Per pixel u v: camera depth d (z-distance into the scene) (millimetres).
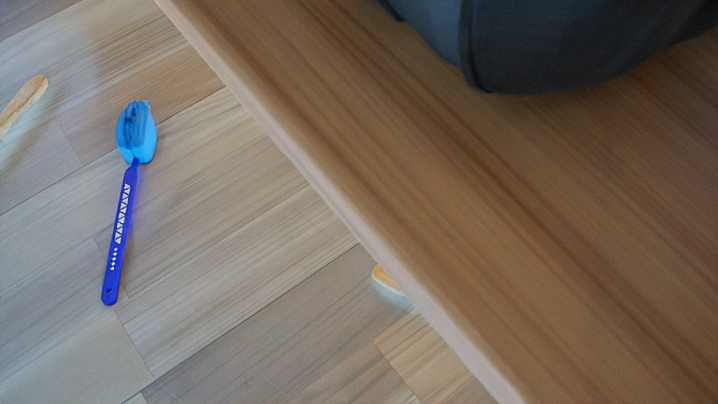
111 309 417
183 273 431
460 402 388
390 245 161
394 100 184
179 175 472
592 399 140
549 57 149
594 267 157
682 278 155
